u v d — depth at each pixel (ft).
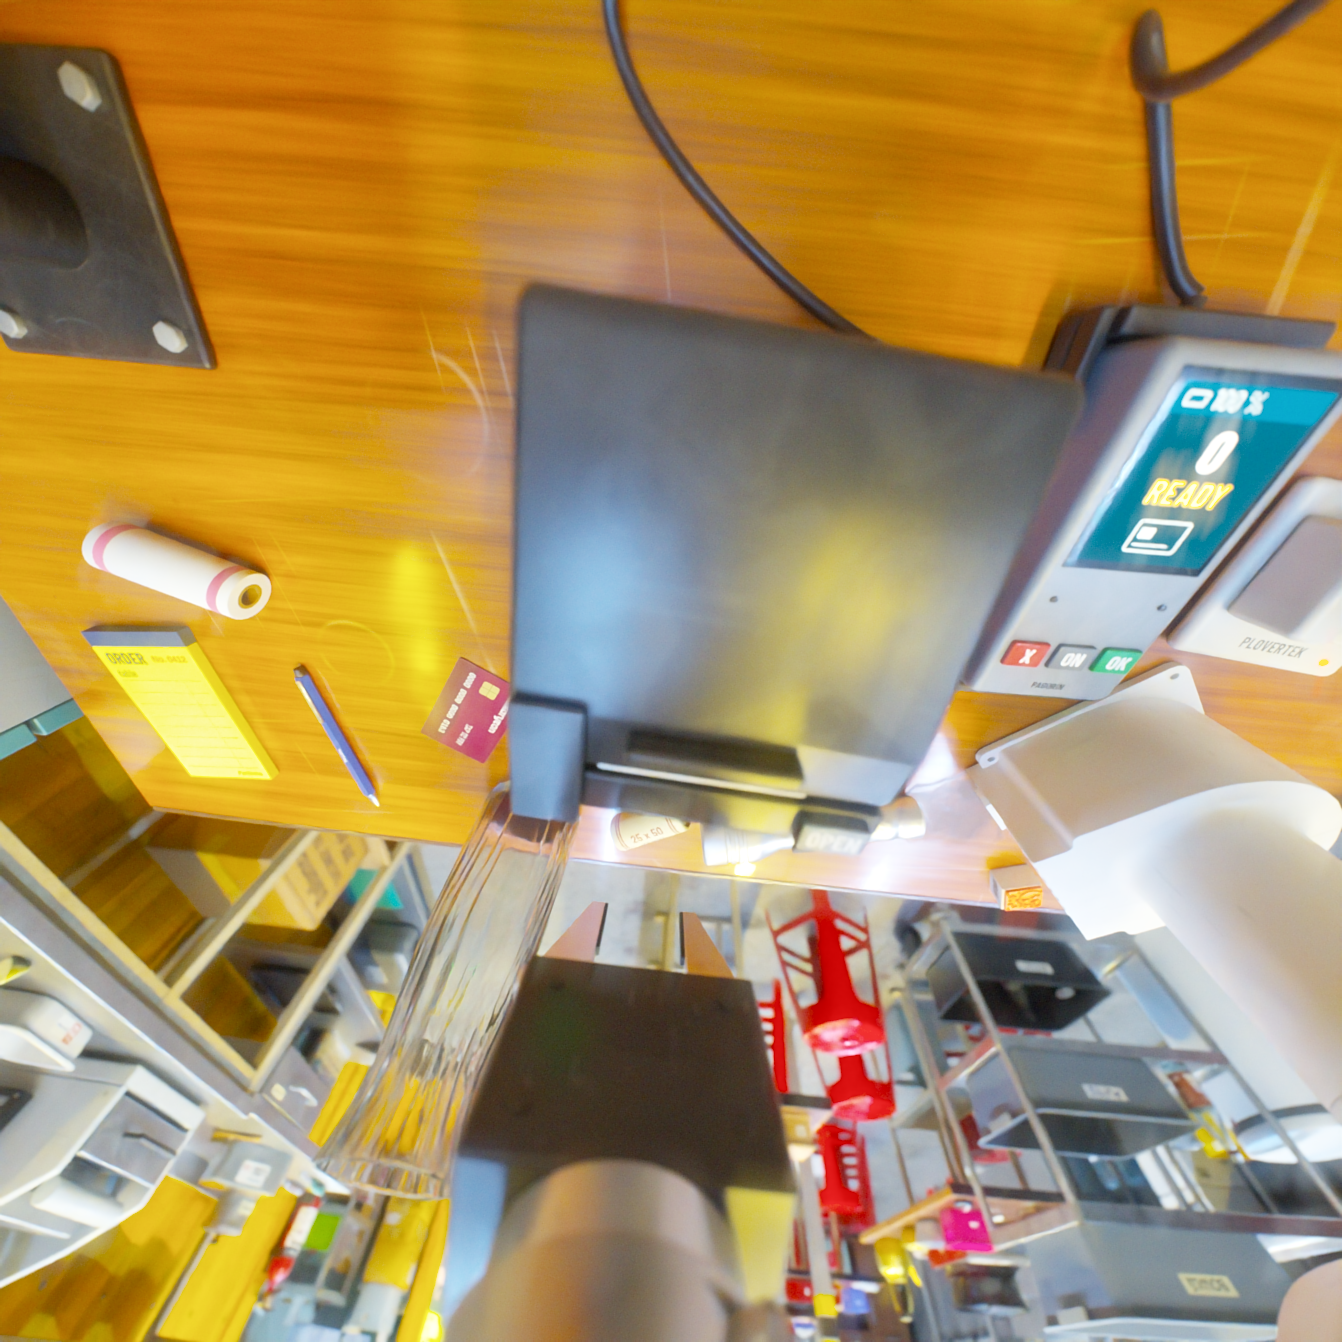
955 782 1.066
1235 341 0.491
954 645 0.420
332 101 0.551
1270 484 0.554
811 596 0.408
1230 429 0.522
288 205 0.605
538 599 0.419
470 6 0.506
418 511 0.811
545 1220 0.320
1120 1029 7.762
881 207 0.573
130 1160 2.673
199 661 0.991
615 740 0.486
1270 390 0.497
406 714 1.059
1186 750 0.774
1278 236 0.561
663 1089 0.419
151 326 0.666
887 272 0.606
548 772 0.487
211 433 0.762
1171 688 0.881
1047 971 4.968
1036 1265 3.680
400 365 0.695
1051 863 0.820
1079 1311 3.216
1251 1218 3.304
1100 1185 9.201
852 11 0.492
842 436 0.356
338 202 0.601
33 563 0.913
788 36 0.505
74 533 0.873
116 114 0.549
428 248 0.621
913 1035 6.873
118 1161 2.605
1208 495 0.566
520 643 0.437
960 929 5.145
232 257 0.637
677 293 0.631
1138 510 0.583
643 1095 0.411
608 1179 0.336
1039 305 0.613
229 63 0.538
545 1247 0.290
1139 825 0.759
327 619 0.939
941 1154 11.866
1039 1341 10.112
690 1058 0.452
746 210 0.583
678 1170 0.357
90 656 1.029
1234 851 0.690
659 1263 0.283
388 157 0.575
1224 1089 4.425
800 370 0.340
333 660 0.992
